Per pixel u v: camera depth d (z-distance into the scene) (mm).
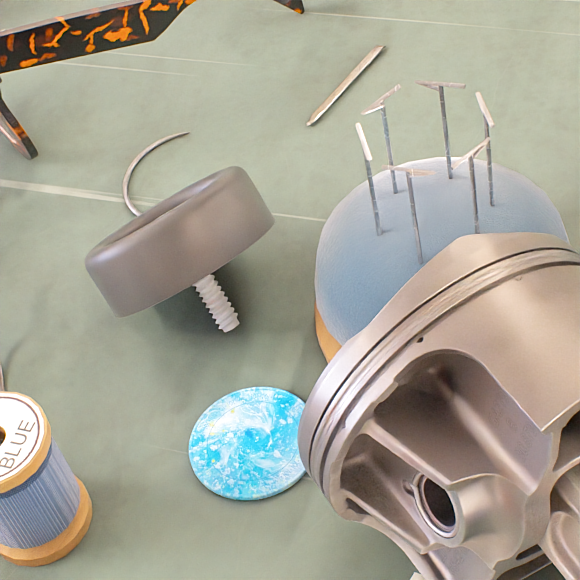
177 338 425
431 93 480
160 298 391
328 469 311
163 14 473
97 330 434
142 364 421
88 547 380
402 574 356
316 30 516
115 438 404
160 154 485
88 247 460
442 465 296
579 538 306
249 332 422
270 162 471
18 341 437
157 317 433
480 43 493
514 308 292
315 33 514
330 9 523
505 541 304
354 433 302
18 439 354
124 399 413
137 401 412
